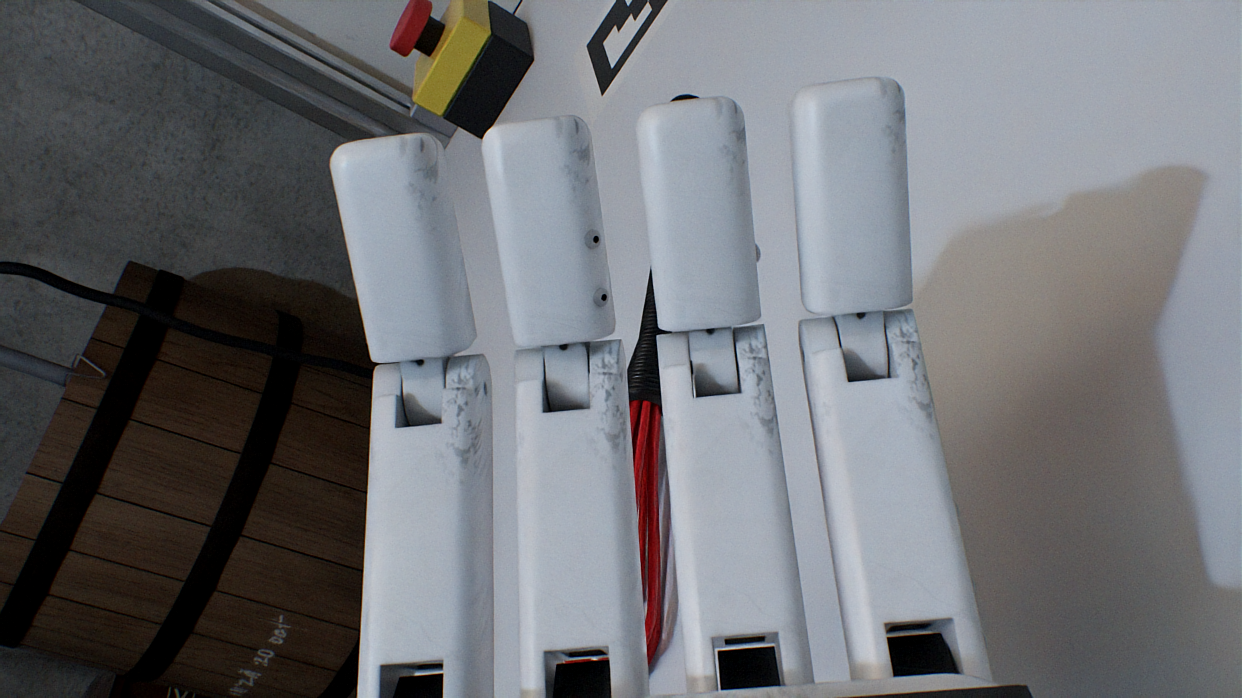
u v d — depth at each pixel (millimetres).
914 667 108
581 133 118
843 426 118
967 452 198
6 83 1284
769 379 123
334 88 687
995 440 193
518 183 118
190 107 1343
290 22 711
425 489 120
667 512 282
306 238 1498
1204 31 190
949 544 111
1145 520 161
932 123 249
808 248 121
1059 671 163
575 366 127
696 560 113
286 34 688
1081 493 172
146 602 1094
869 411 118
